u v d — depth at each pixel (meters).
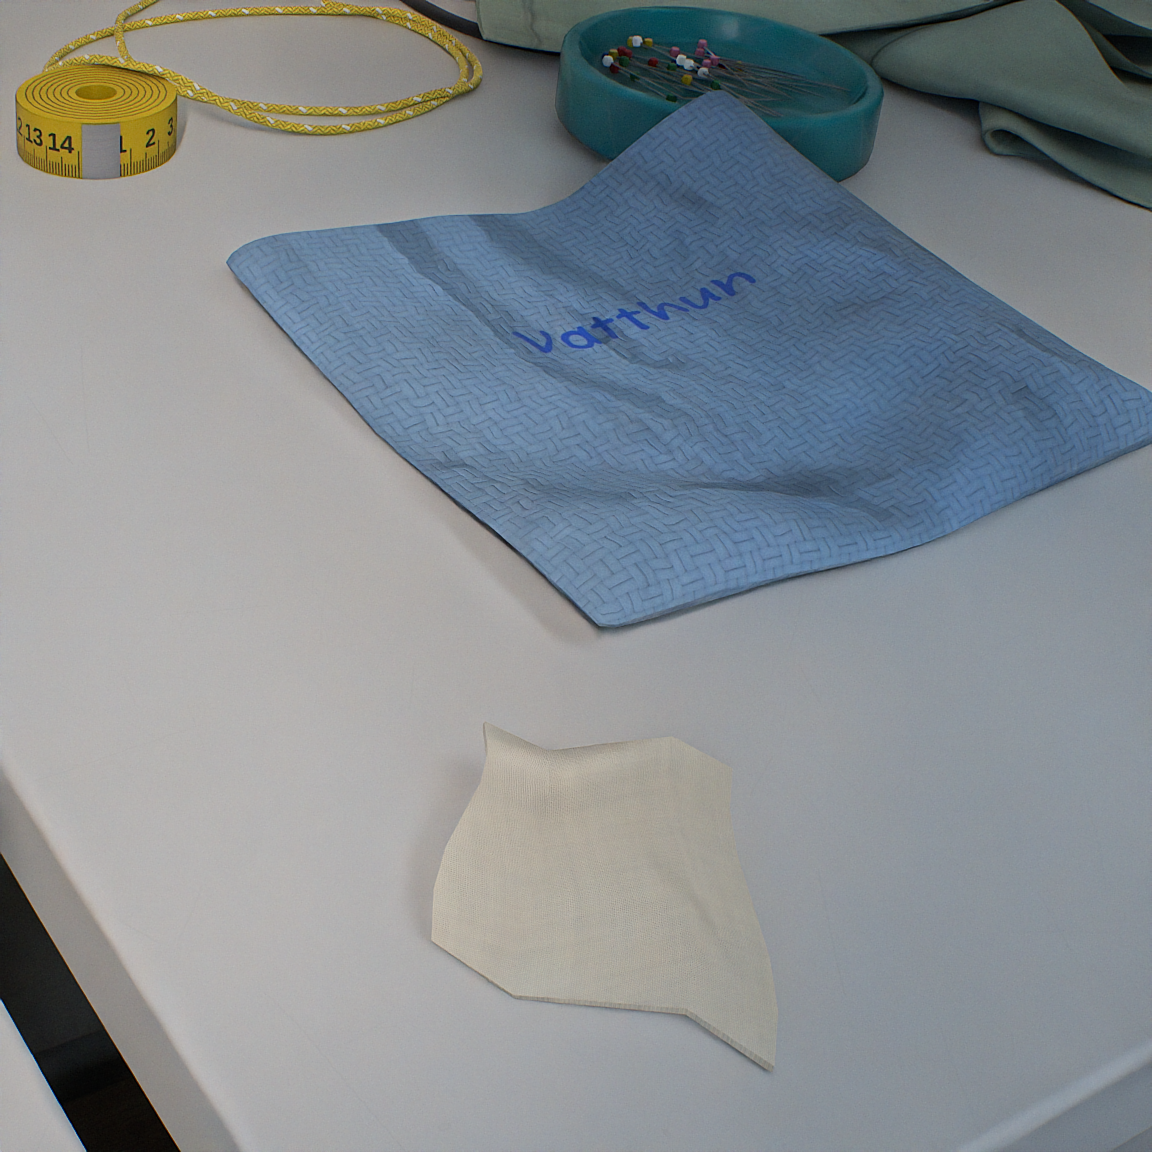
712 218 0.503
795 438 0.434
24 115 0.526
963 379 0.437
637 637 0.380
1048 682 0.380
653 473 0.422
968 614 0.396
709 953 0.308
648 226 0.508
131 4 0.648
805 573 0.394
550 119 0.591
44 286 0.476
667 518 0.388
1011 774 0.356
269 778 0.338
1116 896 0.331
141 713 0.349
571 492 0.404
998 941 0.320
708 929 0.312
